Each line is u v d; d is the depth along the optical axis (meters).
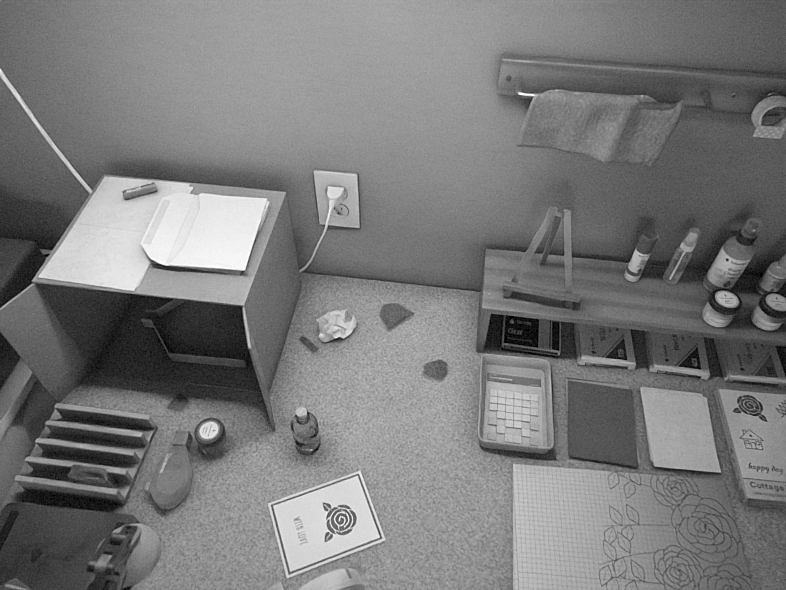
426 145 0.923
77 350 0.983
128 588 0.745
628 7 0.734
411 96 0.864
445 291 1.151
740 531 0.874
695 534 0.866
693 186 0.912
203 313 1.108
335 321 1.101
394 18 0.783
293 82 0.874
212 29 0.830
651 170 0.901
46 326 0.911
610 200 0.953
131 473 0.915
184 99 0.922
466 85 0.840
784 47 0.744
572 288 0.992
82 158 1.041
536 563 0.841
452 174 0.957
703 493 0.903
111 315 1.069
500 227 1.027
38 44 0.886
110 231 0.921
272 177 1.014
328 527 0.874
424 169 0.957
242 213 0.931
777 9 0.713
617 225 0.989
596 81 0.792
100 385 1.022
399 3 0.768
